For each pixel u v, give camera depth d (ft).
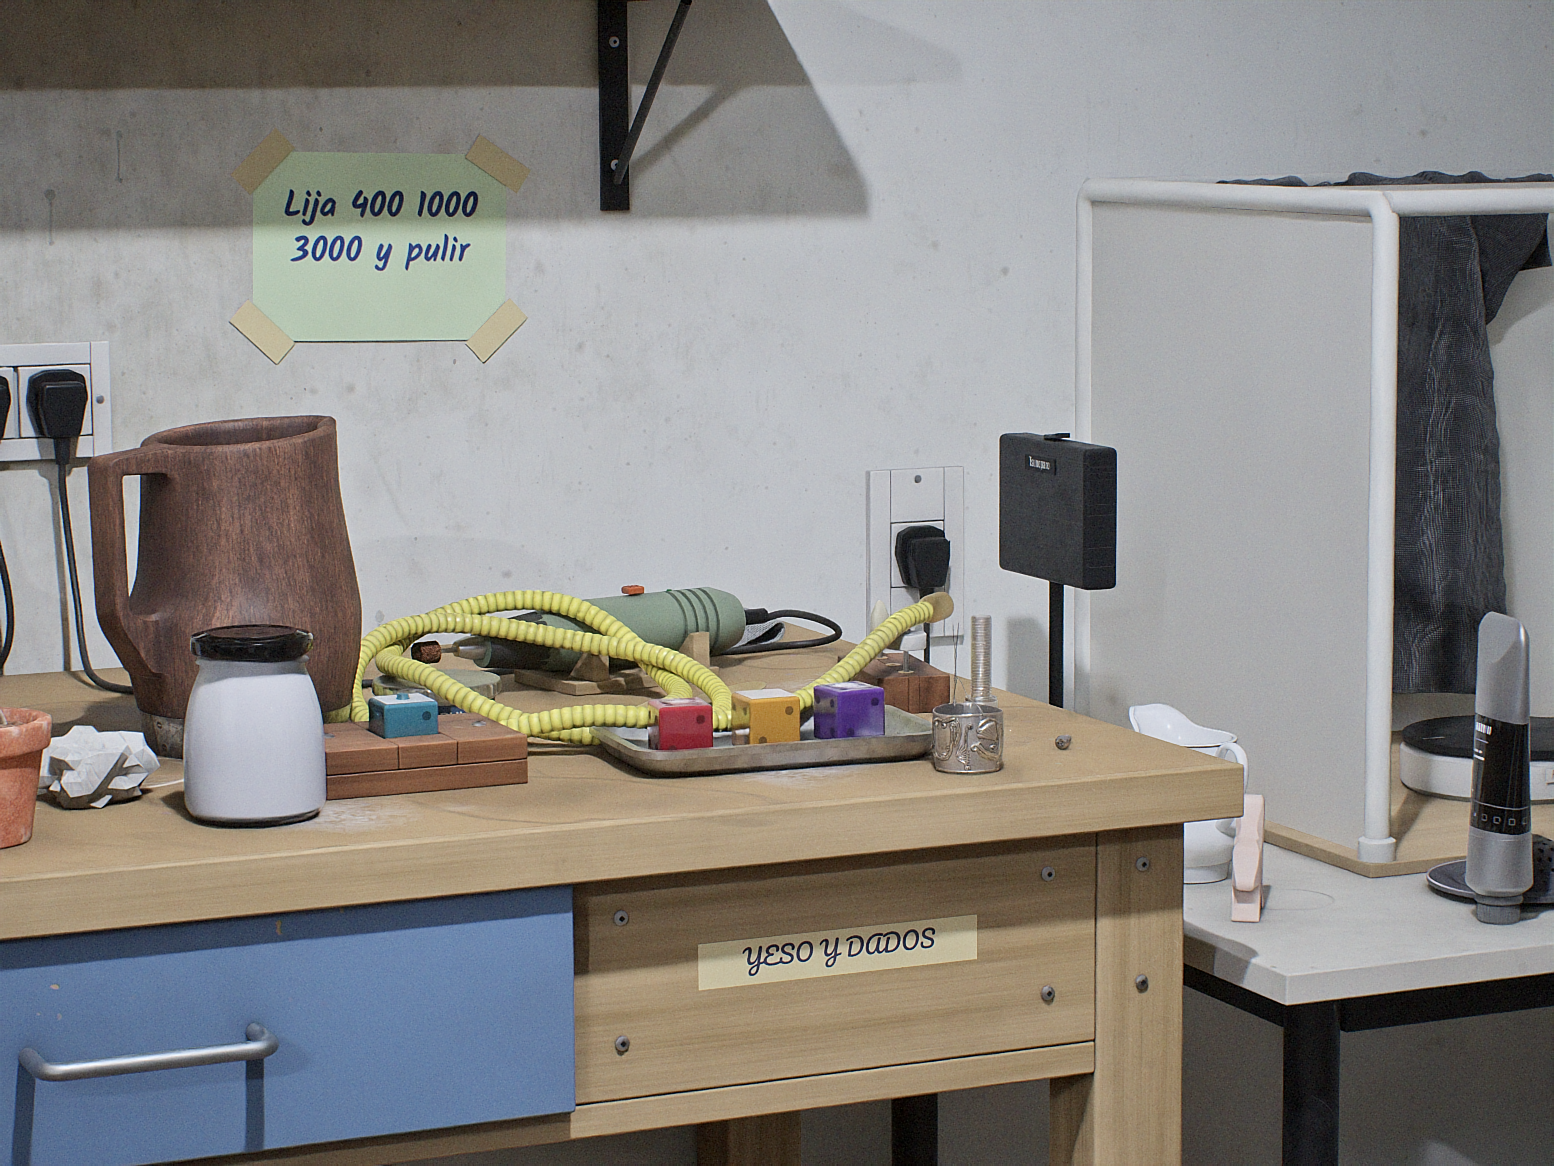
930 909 6.474
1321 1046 6.877
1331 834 7.693
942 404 8.501
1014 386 8.571
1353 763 7.601
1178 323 8.136
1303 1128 6.900
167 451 6.615
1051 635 7.930
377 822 6.130
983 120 8.459
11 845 5.945
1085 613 8.579
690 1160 8.466
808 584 8.417
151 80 7.673
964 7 8.406
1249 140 8.748
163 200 7.713
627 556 8.229
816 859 6.275
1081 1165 6.720
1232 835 7.437
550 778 6.506
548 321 8.089
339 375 7.911
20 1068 5.783
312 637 6.143
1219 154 8.719
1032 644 8.670
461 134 7.958
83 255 7.658
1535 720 8.443
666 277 8.189
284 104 7.793
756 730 6.645
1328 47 8.805
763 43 8.217
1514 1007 7.067
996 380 8.550
